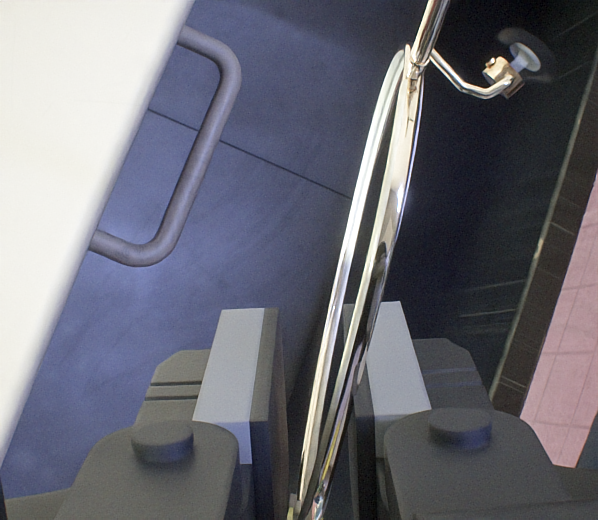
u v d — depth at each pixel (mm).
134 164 839
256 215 862
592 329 451
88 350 813
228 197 857
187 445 79
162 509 70
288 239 867
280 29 885
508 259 522
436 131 733
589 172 506
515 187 551
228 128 863
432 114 760
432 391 102
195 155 398
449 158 680
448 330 561
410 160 88
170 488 73
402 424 82
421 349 114
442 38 820
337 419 93
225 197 856
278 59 882
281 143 874
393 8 916
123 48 277
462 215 613
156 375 111
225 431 83
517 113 592
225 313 118
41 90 270
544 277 492
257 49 877
